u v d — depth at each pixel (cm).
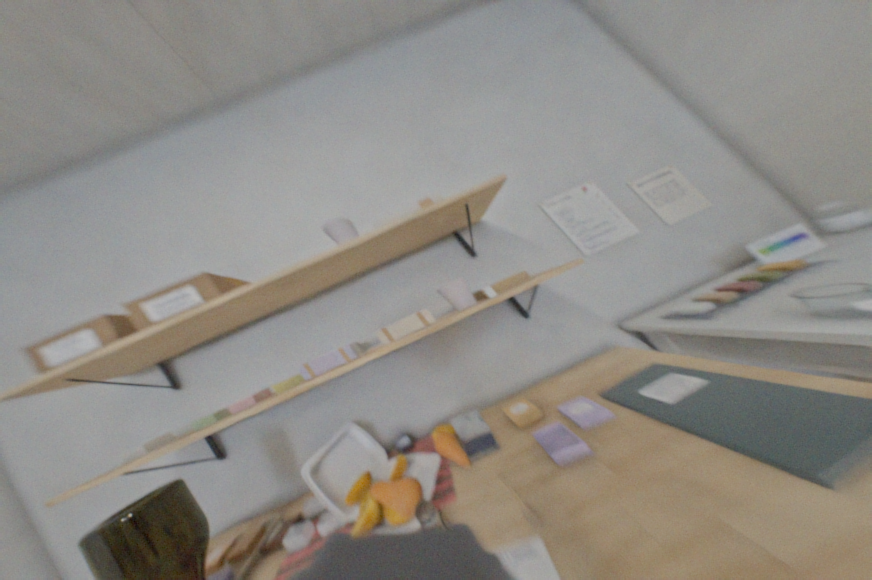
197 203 73.7
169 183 74.7
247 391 66.7
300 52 72.7
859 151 57.2
